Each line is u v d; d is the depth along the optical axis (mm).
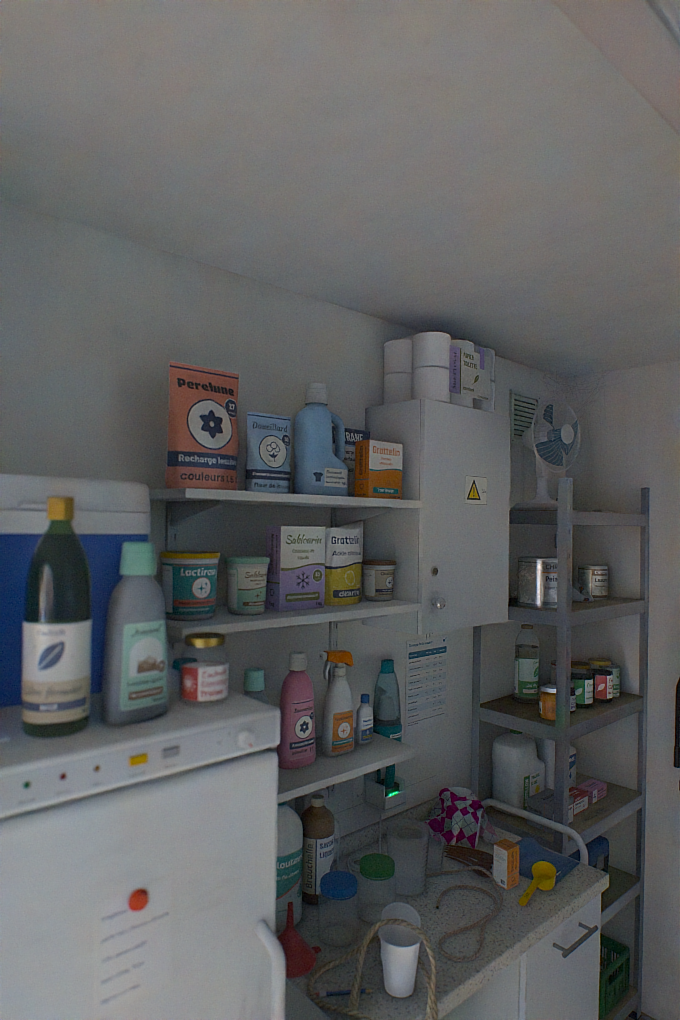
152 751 823
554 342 2184
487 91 920
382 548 1853
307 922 1521
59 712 806
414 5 767
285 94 935
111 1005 785
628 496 2503
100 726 860
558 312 1876
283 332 1722
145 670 884
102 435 1394
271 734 948
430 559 1763
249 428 1487
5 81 911
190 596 1328
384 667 1894
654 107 855
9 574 933
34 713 802
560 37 812
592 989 1736
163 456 1489
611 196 1208
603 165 1104
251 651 1649
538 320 1953
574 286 1669
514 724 2131
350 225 1351
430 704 2108
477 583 1905
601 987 2223
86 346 1371
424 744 2096
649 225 1320
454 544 1833
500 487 1986
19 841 717
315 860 1587
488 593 1942
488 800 2171
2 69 886
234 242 1443
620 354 2317
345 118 990
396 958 1273
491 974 1386
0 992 701
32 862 726
